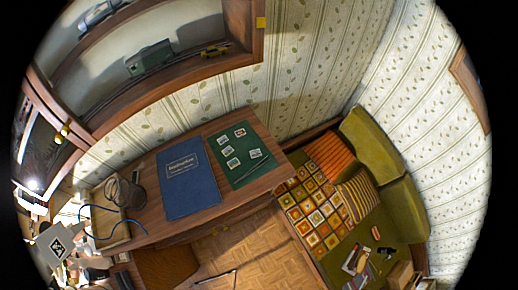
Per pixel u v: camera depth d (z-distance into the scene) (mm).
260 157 415
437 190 360
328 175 850
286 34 315
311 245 713
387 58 458
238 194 370
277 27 286
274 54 368
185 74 175
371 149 769
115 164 380
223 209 353
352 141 920
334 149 889
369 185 766
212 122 480
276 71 434
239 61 198
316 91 642
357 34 366
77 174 267
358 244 668
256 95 495
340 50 437
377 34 374
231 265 1016
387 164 672
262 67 396
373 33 367
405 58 341
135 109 168
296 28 303
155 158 422
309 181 896
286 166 403
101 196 347
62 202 215
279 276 959
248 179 386
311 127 1016
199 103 405
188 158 403
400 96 507
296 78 504
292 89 553
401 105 527
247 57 197
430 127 364
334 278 596
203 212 349
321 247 701
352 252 650
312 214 798
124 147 358
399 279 363
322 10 252
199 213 347
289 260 1024
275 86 496
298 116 778
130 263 399
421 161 486
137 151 408
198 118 454
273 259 1036
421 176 500
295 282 921
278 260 1030
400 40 298
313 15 268
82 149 137
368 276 548
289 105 645
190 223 335
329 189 864
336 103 873
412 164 567
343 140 1010
